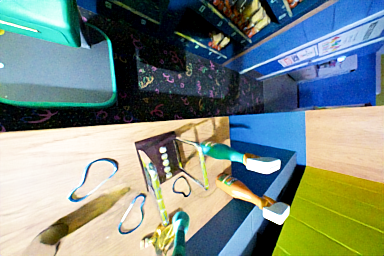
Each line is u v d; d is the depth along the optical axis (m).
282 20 1.022
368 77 4.462
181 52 1.334
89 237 0.204
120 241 0.234
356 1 0.886
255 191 0.546
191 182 0.356
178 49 1.308
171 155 0.291
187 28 1.182
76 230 0.193
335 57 1.832
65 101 0.575
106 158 0.220
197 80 1.494
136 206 0.254
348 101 4.900
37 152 0.168
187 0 0.791
